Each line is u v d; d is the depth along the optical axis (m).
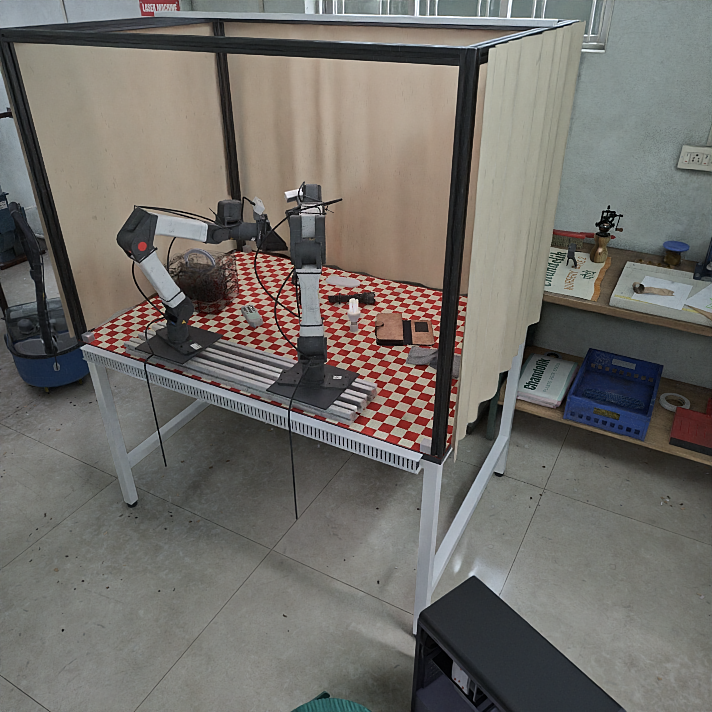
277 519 2.432
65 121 1.889
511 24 1.574
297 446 2.810
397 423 1.695
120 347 2.051
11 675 1.889
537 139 1.566
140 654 1.948
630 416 2.464
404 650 1.956
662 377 2.884
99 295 2.160
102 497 2.539
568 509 2.469
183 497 2.537
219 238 1.908
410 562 2.250
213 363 1.887
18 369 3.098
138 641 1.986
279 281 2.489
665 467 2.676
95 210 2.071
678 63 2.346
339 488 2.578
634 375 2.900
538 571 2.212
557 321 3.064
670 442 2.479
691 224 2.576
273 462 2.718
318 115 2.325
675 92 2.392
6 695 1.836
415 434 1.654
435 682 1.735
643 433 2.470
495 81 1.179
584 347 3.057
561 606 2.089
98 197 2.062
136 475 2.651
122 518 2.440
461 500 2.515
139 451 2.448
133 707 1.805
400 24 1.987
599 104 2.539
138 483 2.609
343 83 2.213
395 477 2.632
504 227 1.515
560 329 3.075
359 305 2.304
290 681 1.871
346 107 2.248
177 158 2.321
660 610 2.073
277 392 1.743
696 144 2.437
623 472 2.651
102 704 1.813
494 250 1.453
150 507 2.490
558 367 2.884
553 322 3.076
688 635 1.993
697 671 1.889
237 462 2.719
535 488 2.571
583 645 1.966
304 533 2.370
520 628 1.484
